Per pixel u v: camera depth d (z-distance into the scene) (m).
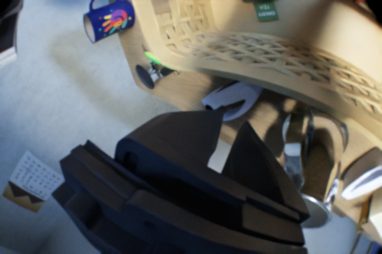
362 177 0.064
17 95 0.219
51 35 0.232
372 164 0.051
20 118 0.265
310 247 0.387
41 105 0.341
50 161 0.463
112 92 0.611
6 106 0.181
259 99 0.183
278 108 0.167
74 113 0.496
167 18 0.109
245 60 0.087
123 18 0.197
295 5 0.060
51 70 0.316
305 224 0.094
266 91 0.165
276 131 0.194
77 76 0.428
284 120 0.171
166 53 0.122
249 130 0.084
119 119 0.729
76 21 0.280
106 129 0.689
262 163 0.055
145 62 0.322
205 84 0.241
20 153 0.296
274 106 0.170
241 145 0.085
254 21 0.106
